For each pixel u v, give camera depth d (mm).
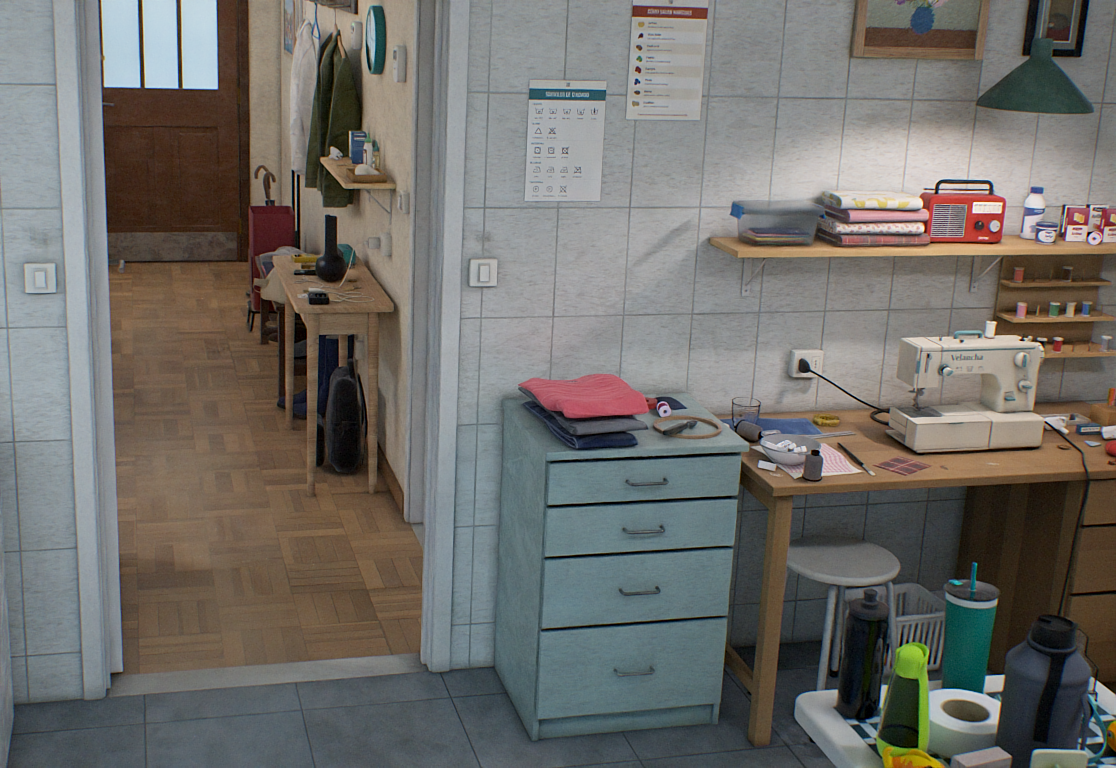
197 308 8444
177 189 9525
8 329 3727
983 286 4375
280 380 6805
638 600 3855
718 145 4051
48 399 3799
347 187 5405
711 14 3944
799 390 4321
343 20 6651
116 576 4104
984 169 4269
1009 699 2355
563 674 3862
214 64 9374
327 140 6136
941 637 4371
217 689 4127
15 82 3569
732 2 3948
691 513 3822
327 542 5183
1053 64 3613
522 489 3932
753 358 4256
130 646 4358
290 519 5378
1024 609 4248
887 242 4057
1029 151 4288
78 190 3661
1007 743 2366
